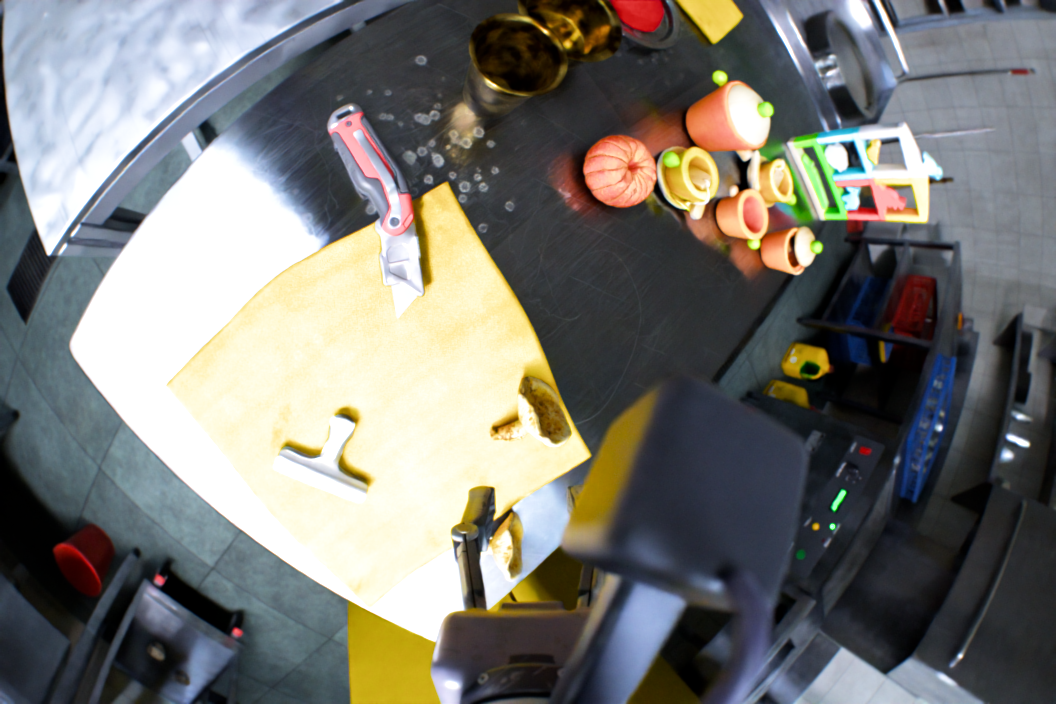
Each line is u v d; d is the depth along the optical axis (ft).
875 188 1.151
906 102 4.353
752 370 5.850
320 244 0.802
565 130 0.974
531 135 0.941
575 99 0.961
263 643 3.505
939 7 2.086
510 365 1.064
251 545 3.302
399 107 0.790
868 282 6.188
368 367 0.913
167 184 2.253
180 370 0.700
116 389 0.615
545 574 2.365
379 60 0.731
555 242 1.041
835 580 4.164
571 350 1.136
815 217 1.543
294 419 0.858
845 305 5.961
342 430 0.880
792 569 3.370
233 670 2.498
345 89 0.722
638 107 1.043
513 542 1.151
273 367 0.811
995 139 2.940
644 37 0.985
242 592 3.312
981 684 0.974
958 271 4.086
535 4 0.800
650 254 1.176
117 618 2.435
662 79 1.052
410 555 1.065
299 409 0.859
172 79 0.497
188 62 0.502
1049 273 3.090
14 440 1.556
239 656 2.729
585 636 0.166
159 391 0.682
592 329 1.149
